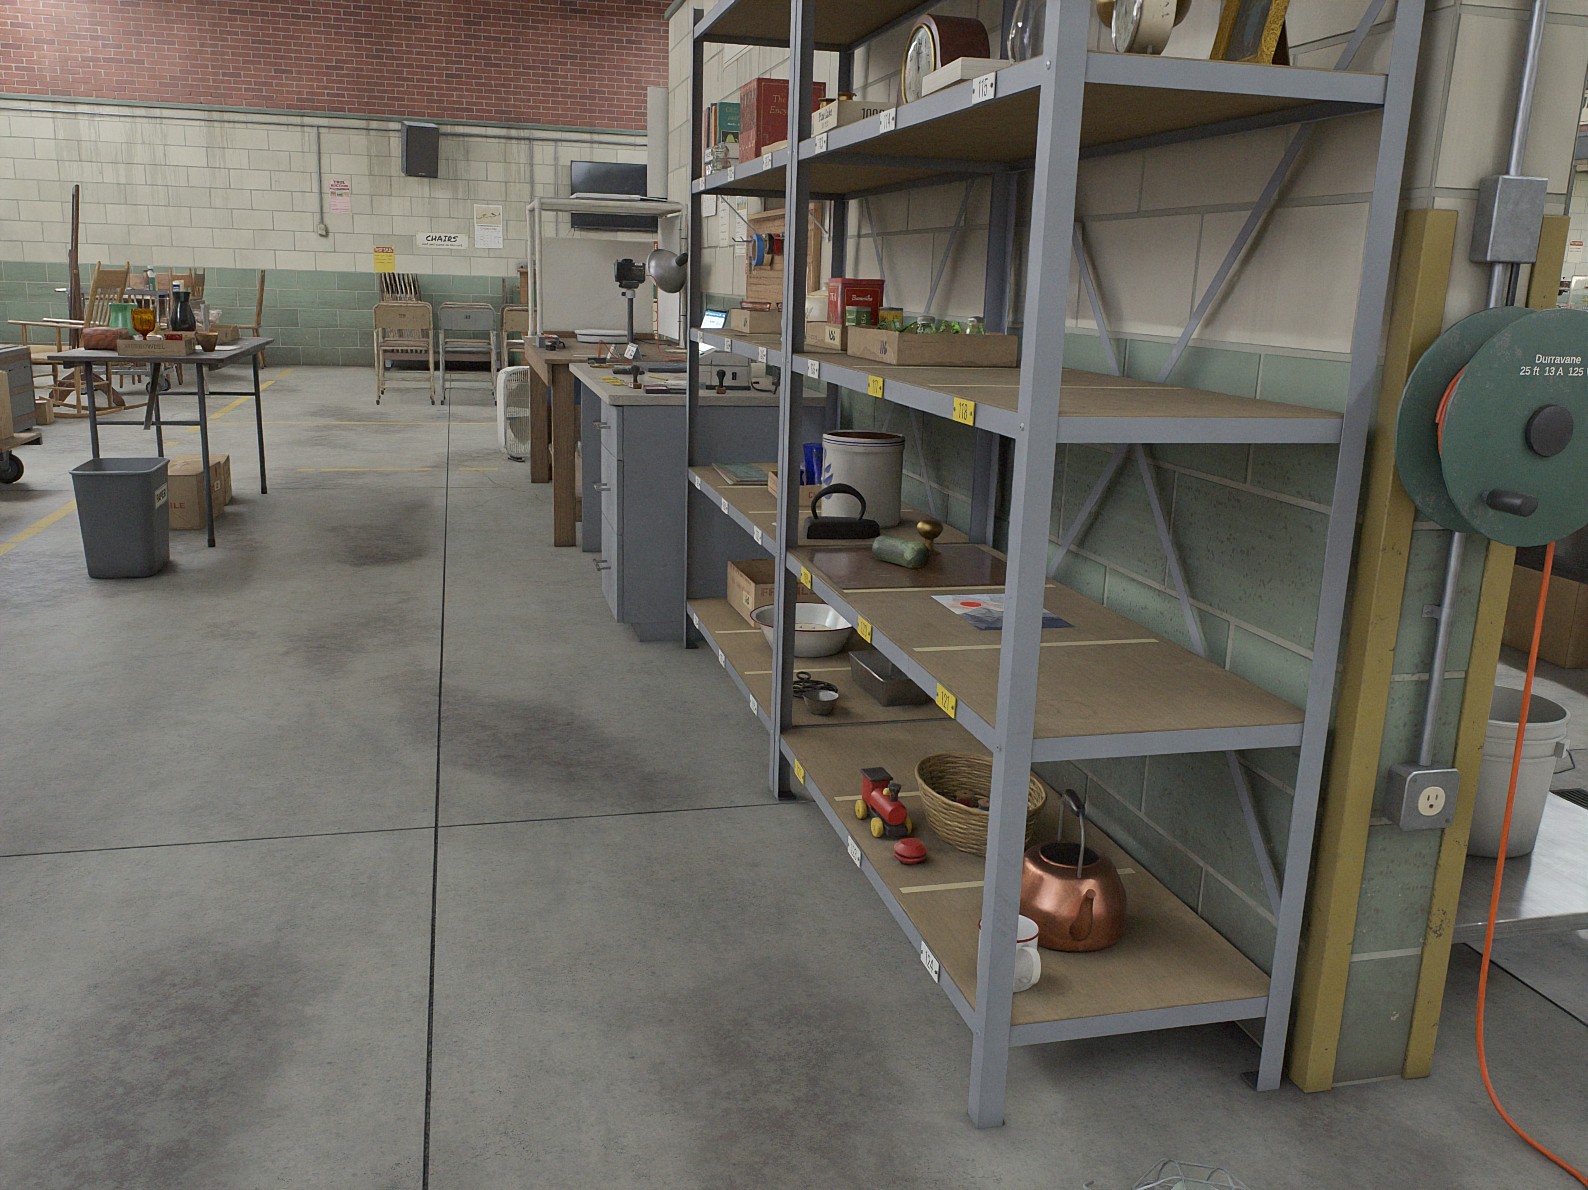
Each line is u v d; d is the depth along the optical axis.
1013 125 2.049
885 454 2.943
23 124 13.273
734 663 3.310
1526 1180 1.689
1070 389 1.923
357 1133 1.707
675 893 2.397
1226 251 1.993
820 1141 1.720
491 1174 1.638
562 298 6.750
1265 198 1.838
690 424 3.846
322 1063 1.854
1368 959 1.835
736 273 5.457
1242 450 1.967
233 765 2.937
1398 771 1.747
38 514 5.700
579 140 14.570
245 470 7.080
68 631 3.942
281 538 5.367
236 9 13.490
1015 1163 1.690
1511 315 1.585
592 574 4.906
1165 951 1.937
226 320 14.156
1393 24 1.632
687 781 2.930
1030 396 1.528
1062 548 2.490
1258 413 1.635
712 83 5.841
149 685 3.468
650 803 2.801
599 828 2.667
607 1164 1.663
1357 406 1.634
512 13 14.124
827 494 2.858
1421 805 1.738
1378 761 1.749
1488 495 1.522
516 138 14.429
